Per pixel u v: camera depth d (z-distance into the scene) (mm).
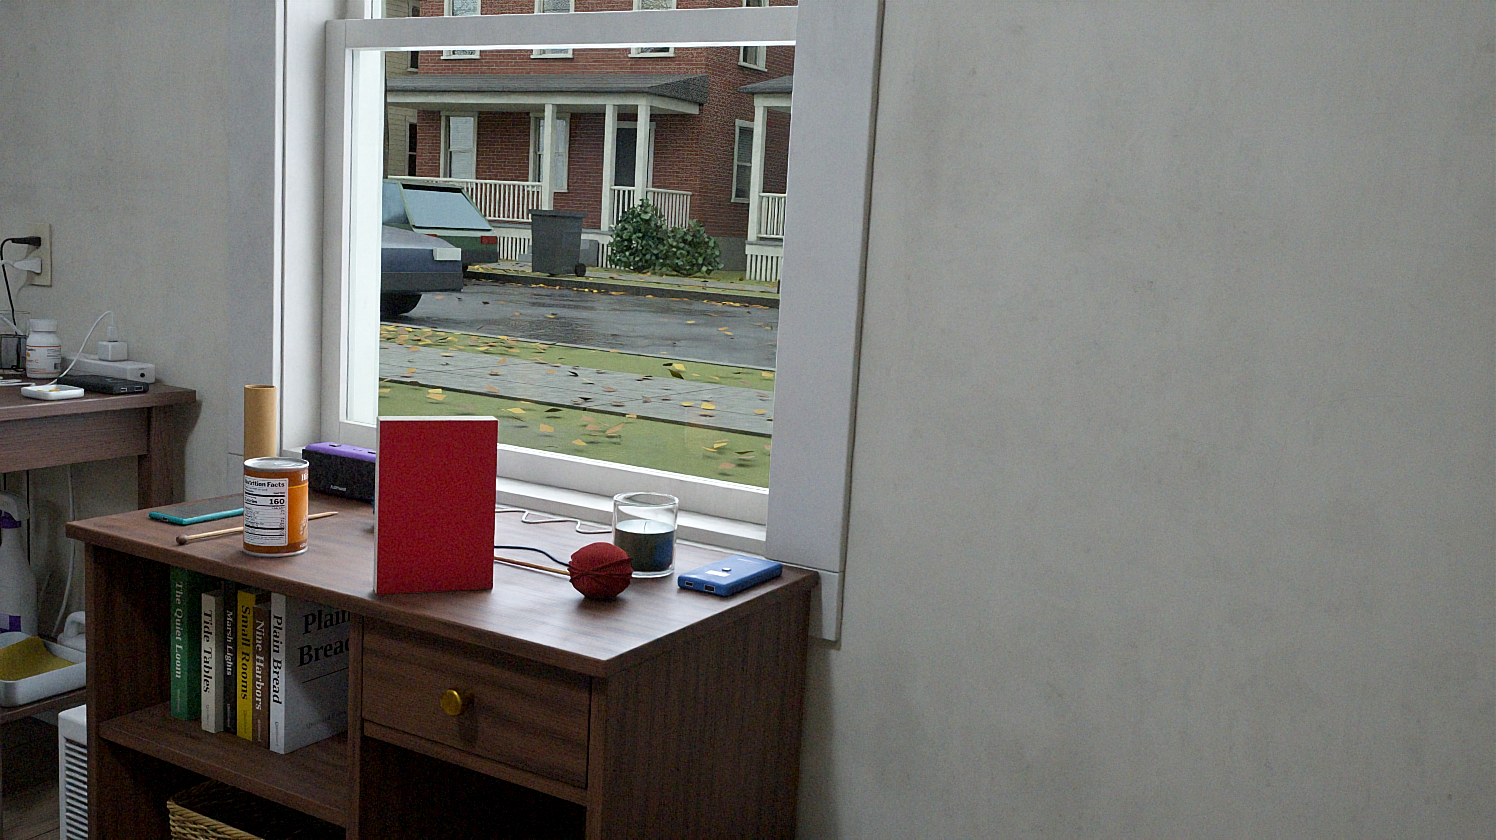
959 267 1619
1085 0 1516
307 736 1751
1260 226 1447
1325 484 1438
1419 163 1366
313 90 2198
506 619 1444
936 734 1691
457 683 1457
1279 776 1489
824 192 1679
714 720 1555
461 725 1459
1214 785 1526
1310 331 1432
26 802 2273
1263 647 1485
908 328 1659
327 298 2258
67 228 2460
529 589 1563
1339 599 1442
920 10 1614
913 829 1719
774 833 1727
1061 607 1595
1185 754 1539
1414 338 1383
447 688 1465
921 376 1656
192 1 2240
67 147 2438
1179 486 1514
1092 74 1520
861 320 1690
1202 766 1530
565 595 1548
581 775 1383
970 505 1640
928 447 1660
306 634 1729
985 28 1576
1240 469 1480
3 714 2131
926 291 1643
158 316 2357
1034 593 1610
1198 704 1526
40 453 2098
